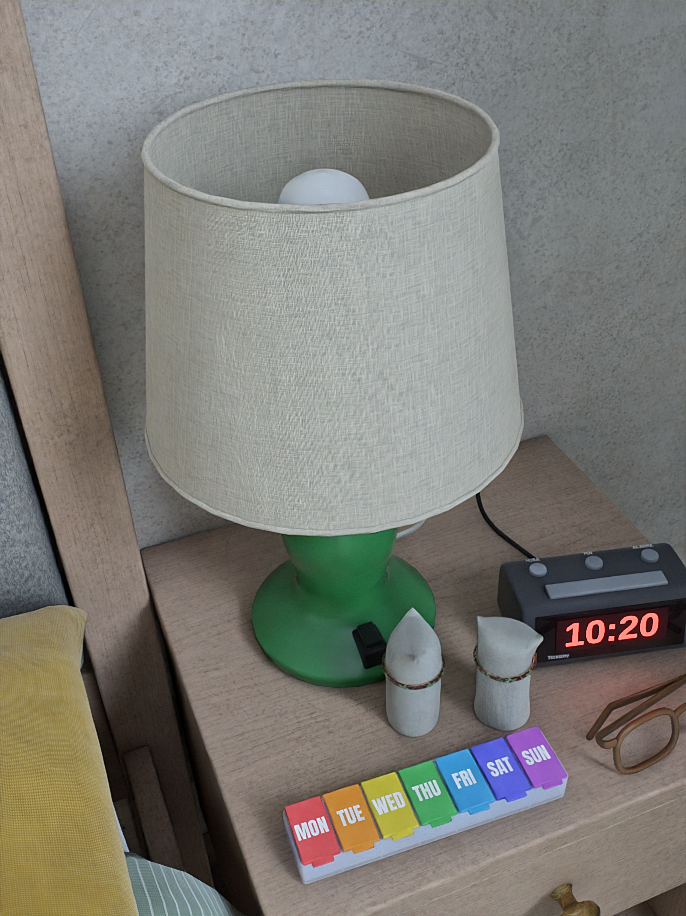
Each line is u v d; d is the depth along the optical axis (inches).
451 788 24.93
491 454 23.27
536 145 30.81
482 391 22.23
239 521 22.59
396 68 27.65
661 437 41.20
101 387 27.13
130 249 27.75
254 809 25.79
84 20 23.96
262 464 21.63
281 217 18.73
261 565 33.05
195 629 30.88
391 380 20.59
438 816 24.32
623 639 28.71
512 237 32.48
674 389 39.79
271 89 24.46
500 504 35.06
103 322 28.71
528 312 34.58
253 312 19.88
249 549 33.69
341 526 22.14
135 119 25.76
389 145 25.49
